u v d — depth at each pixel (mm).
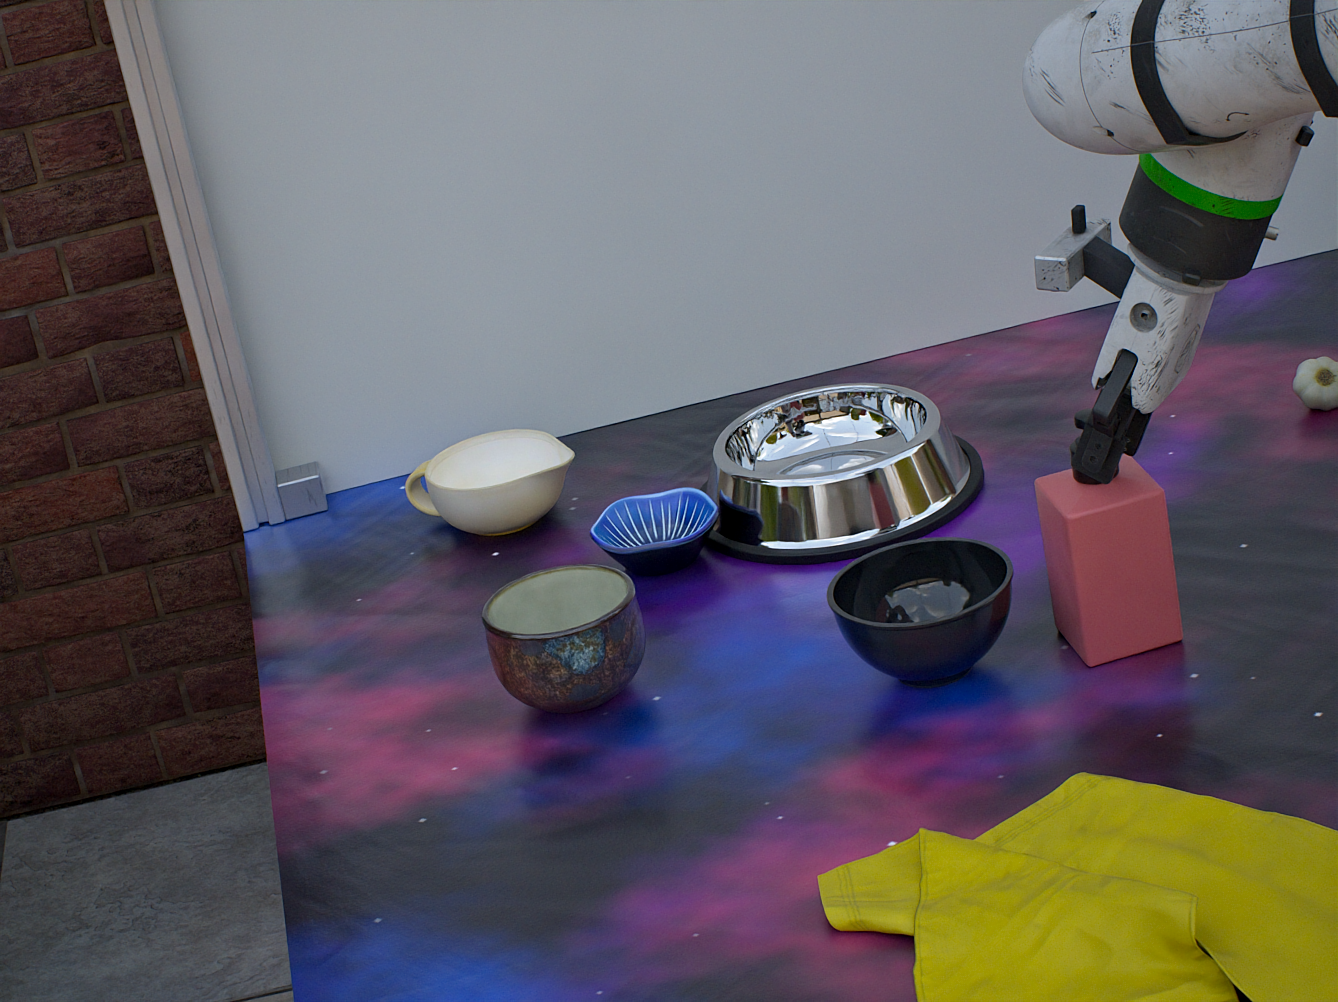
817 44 2742
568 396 2840
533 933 2091
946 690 2280
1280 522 2413
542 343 2816
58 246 3770
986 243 2842
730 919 2057
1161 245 2084
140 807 4028
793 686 2334
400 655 2513
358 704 2449
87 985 3645
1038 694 2247
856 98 2768
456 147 2731
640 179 2768
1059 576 2276
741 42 2731
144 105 2632
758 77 2747
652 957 2034
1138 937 1909
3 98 3684
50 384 3838
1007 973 1928
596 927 2082
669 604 2500
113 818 4015
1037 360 2797
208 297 2719
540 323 2808
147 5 2598
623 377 2841
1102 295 2880
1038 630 2335
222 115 2687
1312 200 2873
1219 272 2087
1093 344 2805
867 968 1972
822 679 2334
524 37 2700
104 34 3665
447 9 2680
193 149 2695
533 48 2706
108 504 3911
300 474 2804
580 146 2748
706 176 2776
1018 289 2865
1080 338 2823
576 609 2418
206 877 3826
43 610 3960
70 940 3749
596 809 2226
